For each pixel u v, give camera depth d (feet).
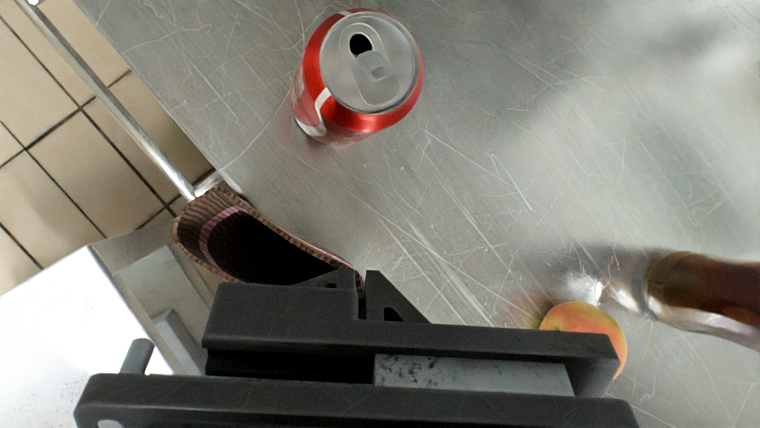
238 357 0.416
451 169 1.389
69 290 1.597
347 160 1.336
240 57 1.280
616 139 1.482
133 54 1.233
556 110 1.444
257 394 0.354
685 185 1.528
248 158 1.288
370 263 1.352
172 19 1.248
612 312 1.490
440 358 0.399
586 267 1.472
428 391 0.366
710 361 1.557
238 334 0.390
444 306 1.393
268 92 1.294
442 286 1.391
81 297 1.604
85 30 3.779
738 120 1.558
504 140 1.417
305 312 0.411
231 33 1.275
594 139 1.468
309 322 0.404
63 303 1.595
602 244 1.480
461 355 0.399
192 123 1.261
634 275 1.501
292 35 1.303
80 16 3.771
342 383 0.397
